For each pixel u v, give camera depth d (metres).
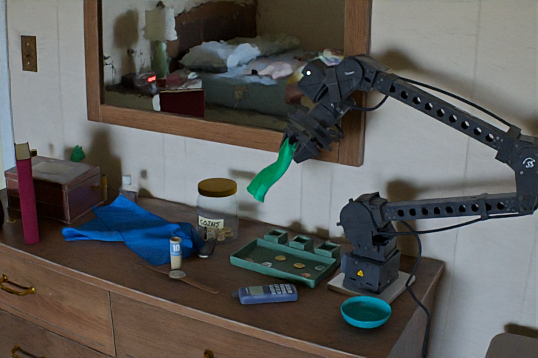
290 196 1.775
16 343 1.774
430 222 1.617
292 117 1.435
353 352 1.261
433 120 1.541
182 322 1.444
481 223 1.557
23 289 1.680
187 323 1.438
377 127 1.610
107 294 1.528
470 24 1.435
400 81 1.346
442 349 1.699
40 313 1.676
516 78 1.422
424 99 1.313
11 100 2.161
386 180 1.639
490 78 1.450
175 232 1.691
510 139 1.226
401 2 1.493
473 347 1.656
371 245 1.435
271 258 1.619
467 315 1.639
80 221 1.799
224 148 1.825
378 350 1.266
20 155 1.620
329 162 1.695
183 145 1.884
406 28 1.507
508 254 1.546
